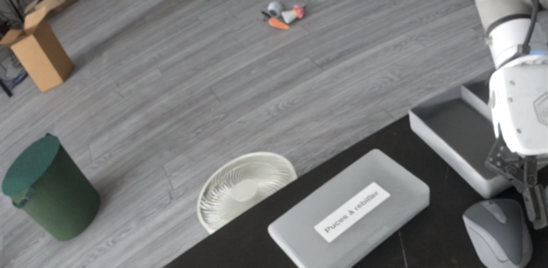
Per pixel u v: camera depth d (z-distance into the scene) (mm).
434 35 2051
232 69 2072
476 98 604
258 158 1443
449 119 625
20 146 2040
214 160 1717
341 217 513
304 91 1894
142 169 1748
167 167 1732
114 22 2742
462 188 560
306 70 1983
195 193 1631
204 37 2317
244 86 1973
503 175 457
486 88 651
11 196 1304
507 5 449
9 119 2255
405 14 2188
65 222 1510
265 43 2172
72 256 1535
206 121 1864
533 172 446
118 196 1679
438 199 554
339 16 2242
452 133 609
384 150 606
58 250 1562
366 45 2050
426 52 1974
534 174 446
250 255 534
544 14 2112
